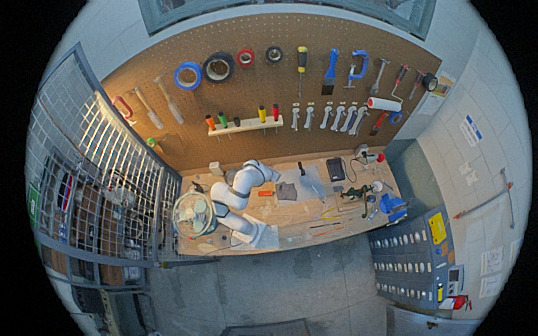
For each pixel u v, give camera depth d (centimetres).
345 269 156.2
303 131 91.8
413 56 44.1
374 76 58.7
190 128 74.5
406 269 92.7
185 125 71.8
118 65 31.3
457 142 67.1
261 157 110.4
